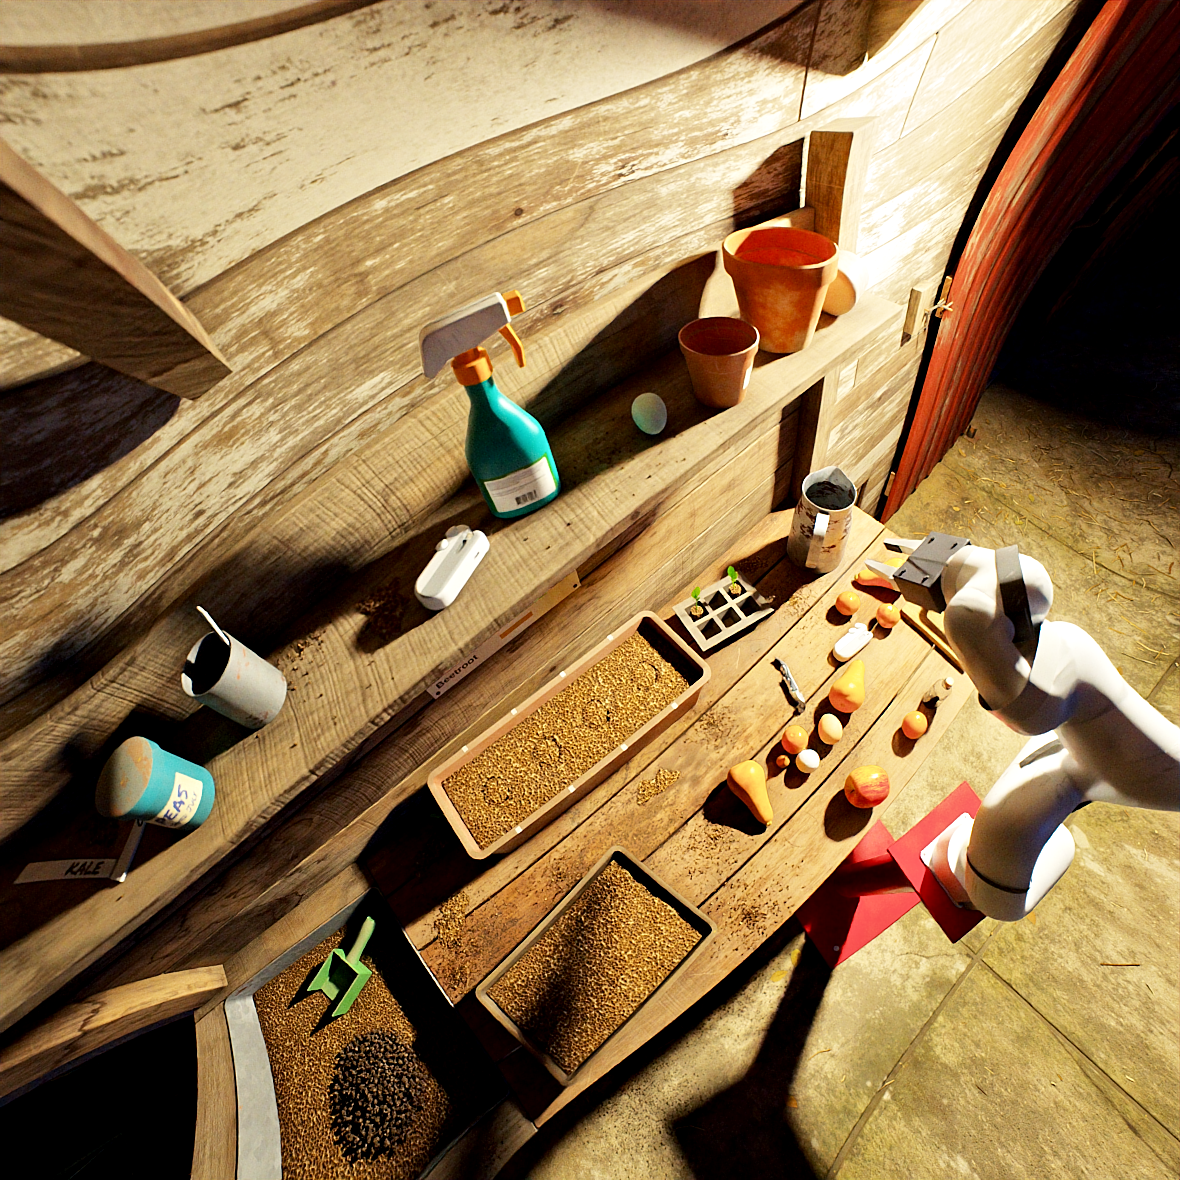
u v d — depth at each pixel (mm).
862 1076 1150
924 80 686
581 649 1017
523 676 940
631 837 901
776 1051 1227
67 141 265
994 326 1626
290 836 774
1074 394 2297
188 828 425
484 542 526
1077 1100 1083
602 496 548
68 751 428
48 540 358
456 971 819
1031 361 2499
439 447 541
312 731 468
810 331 598
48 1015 640
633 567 954
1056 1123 1072
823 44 534
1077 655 379
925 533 2052
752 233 577
